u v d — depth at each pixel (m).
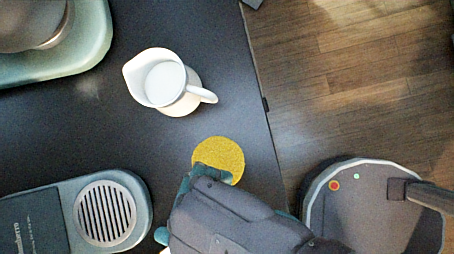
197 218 0.151
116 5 0.393
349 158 1.074
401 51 1.225
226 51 0.374
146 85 0.310
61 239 0.347
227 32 0.375
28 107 0.402
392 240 0.963
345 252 0.114
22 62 0.368
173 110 0.305
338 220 0.984
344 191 0.986
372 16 1.244
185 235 0.157
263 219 0.138
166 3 0.385
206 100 0.328
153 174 0.378
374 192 0.975
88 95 0.392
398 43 1.227
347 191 0.985
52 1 0.289
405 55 1.222
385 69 1.229
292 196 1.251
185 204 0.160
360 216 0.977
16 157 0.401
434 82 1.205
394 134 1.214
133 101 0.385
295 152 1.257
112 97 0.388
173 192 0.374
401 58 1.224
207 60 0.376
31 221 0.310
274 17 1.291
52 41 0.353
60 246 0.343
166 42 0.383
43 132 0.398
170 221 0.169
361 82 1.238
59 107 0.397
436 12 1.215
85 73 0.394
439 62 1.206
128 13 0.391
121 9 0.392
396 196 0.961
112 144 0.386
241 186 0.364
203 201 0.156
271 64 1.284
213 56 0.375
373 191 0.976
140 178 0.369
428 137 1.199
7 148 0.403
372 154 1.221
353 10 1.254
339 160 1.105
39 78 0.376
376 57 1.235
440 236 0.947
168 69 0.308
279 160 1.263
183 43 0.381
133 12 0.390
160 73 0.309
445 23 1.210
